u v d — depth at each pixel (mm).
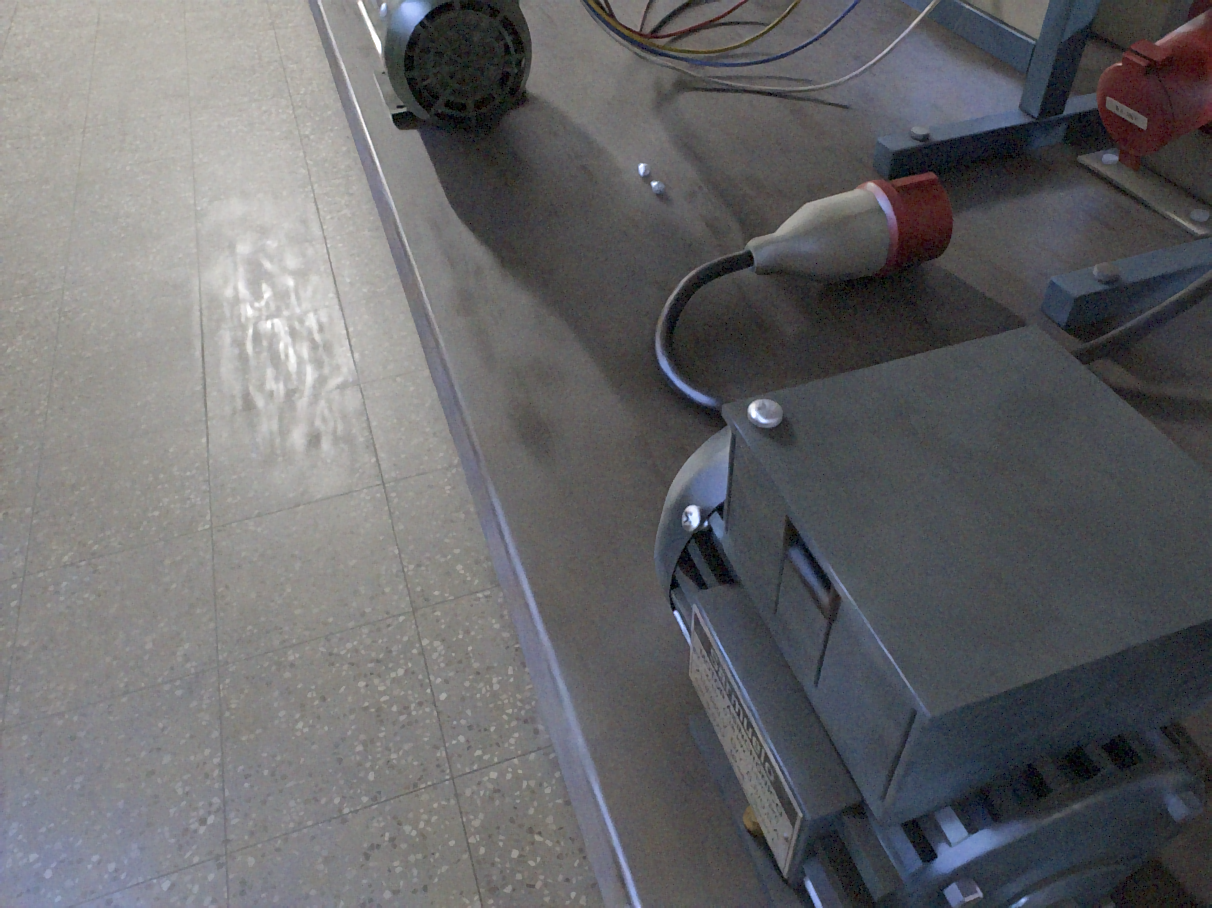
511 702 1362
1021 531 236
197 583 1540
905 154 706
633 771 380
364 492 1677
